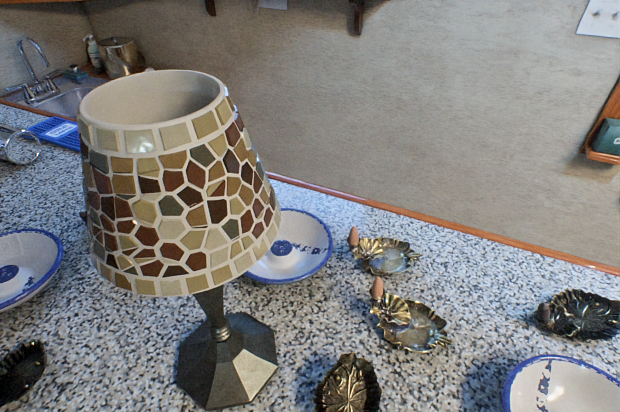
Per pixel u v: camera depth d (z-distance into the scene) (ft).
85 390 1.344
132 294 1.668
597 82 3.883
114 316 1.580
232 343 1.322
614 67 3.752
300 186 2.289
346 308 1.626
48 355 1.444
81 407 1.300
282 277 1.684
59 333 1.516
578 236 4.978
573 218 4.860
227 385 1.307
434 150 5.107
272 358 1.405
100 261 0.810
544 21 3.761
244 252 0.833
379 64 4.715
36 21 5.562
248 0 4.915
